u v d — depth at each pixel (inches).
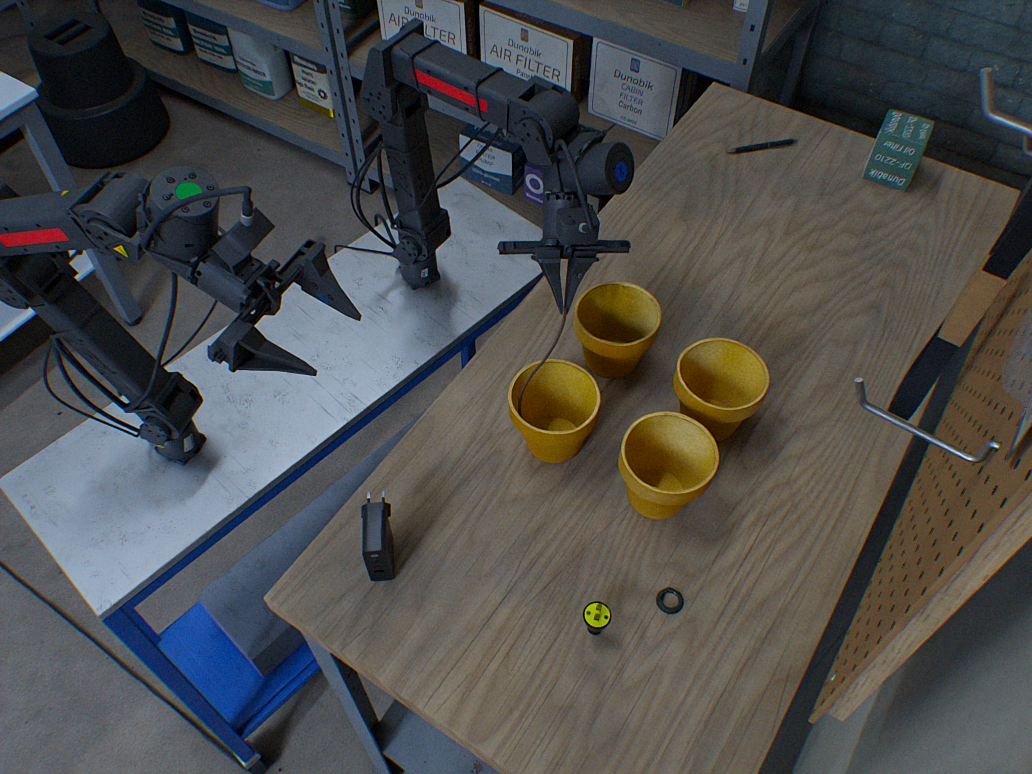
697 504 45.43
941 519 21.55
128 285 104.71
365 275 58.58
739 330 52.58
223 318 101.19
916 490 29.28
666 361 51.23
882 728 26.80
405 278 57.62
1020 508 16.13
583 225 39.55
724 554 43.68
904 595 21.20
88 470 49.57
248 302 34.04
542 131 40.90
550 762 37.81
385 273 58.66
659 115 86.48
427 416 49.13
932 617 20.00
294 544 69.54
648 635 41.21
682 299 54.19
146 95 117.25
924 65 80.16
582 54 87.83
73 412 93.34
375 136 113.77
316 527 70.43
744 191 60.22
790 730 48.63
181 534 47.01
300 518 70.95
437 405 49.58
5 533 84.55
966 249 56.48
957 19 75.73
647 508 43.83
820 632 41.12
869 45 81.95
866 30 81.02
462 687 39.87
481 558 43.79
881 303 53.73
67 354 43.36
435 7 91.89
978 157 83.06
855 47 82.74
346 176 116.22
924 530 23.29
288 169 117.34
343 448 89.99
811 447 47.43
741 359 46.89
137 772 70.94
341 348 54.75
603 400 49.60
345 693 52.66
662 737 38.36
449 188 63.81
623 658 40.56
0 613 79.51
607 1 77.12
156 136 120.27
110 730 73.02
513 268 58.74
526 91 41.48
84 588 45.16
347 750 71.83
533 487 46.23
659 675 40.04
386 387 52.83
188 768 71.10
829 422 48.41
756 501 45.47
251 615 65.96
